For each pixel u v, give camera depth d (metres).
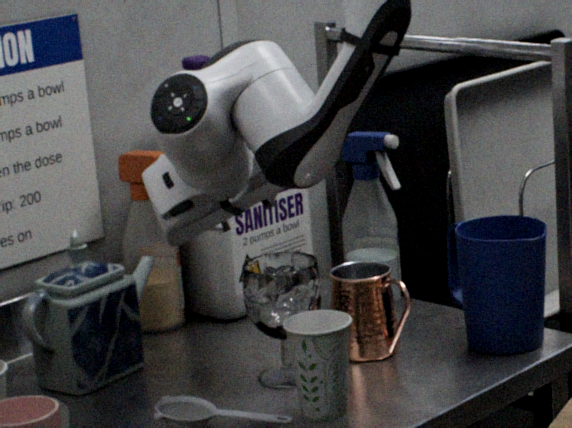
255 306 1.889
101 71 2.119
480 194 2.422
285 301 1.878
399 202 2.556
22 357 2.066
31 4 2.017
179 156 1.762
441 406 1.837
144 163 2.082
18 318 2.052
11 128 2.015
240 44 1.792
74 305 1.894
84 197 2.121
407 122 2.591
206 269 2.154
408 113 2.595
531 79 2.497
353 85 1.719
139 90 2.174
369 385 1.913
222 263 2.139
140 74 2.171
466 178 2.392
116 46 2.132
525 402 2.236
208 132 1.742
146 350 2.073
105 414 1.865
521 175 2.498
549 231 2.569
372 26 1.689
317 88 2.446
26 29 2.012
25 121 2.031
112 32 2.124
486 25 2.752
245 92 1.764
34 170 2.052
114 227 2.174
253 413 1.818
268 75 1.767
